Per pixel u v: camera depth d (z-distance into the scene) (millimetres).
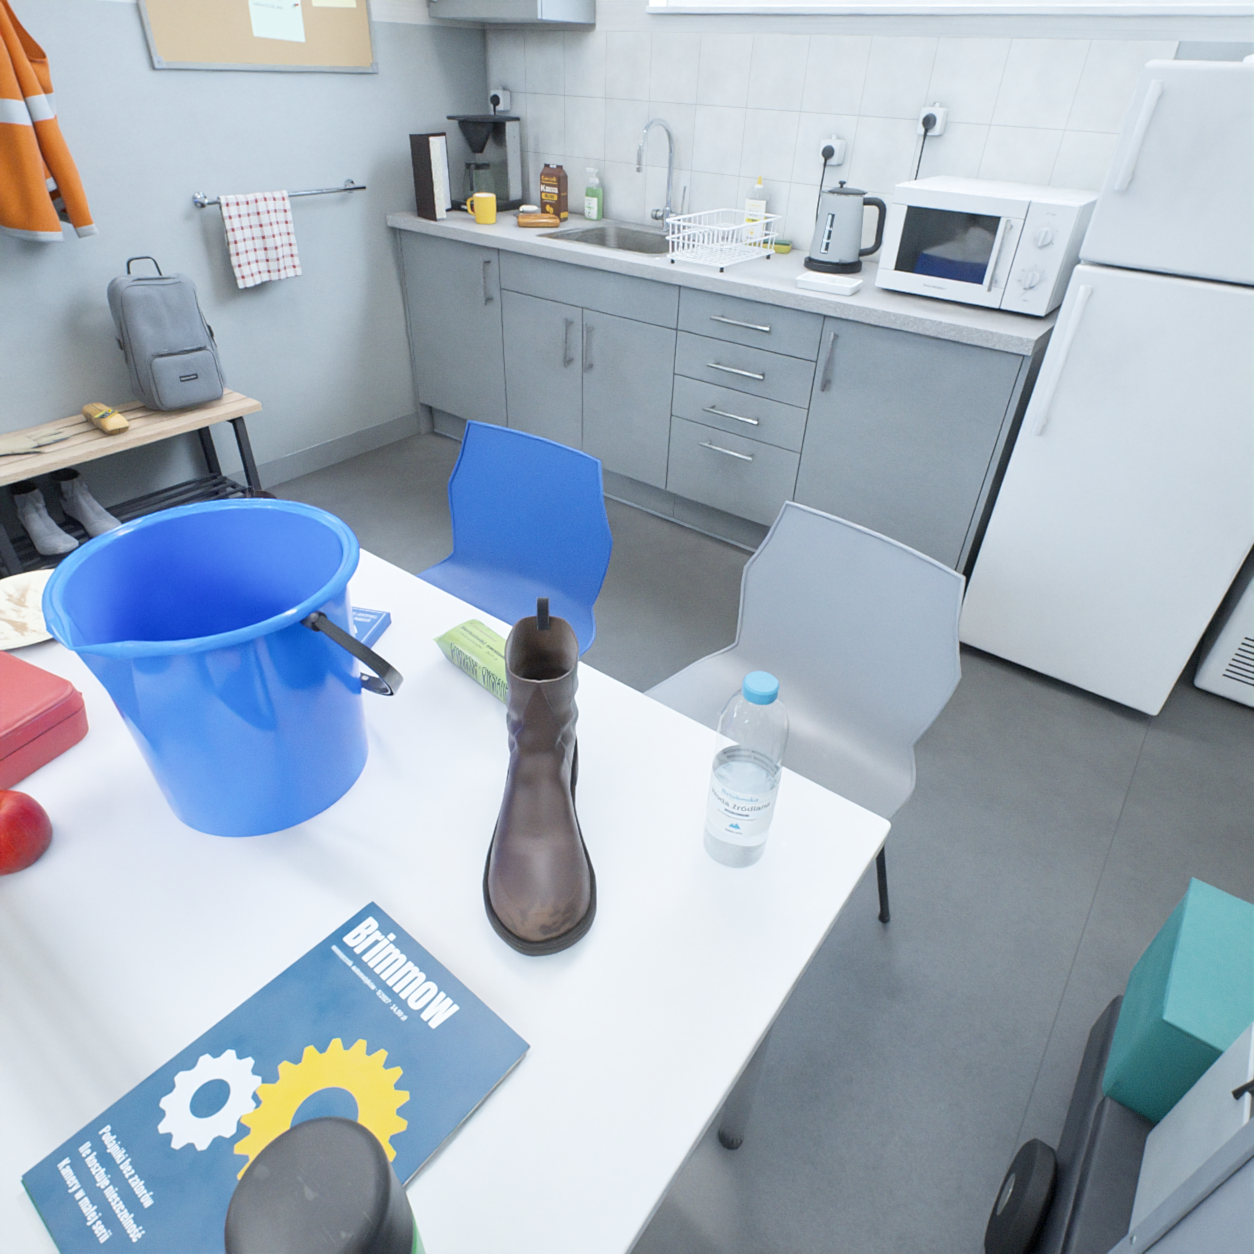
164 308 2393
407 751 929
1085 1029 1441
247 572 894
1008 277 2053
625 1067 645
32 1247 536
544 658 874
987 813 1857
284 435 3086
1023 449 2001
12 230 2126
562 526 1600
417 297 3212
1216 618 2374
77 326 2402
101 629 779
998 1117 1314
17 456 2220
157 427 2421
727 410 2559
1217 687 2212
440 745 939
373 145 2936
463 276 3006
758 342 2388
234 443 2936
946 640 1218
